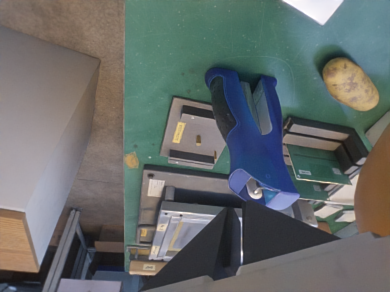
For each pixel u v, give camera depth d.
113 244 2.338
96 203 2.194
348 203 0.579
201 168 0.485
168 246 0.623
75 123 0.949
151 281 0.064
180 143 0.417
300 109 0.369
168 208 0.470
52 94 0.874
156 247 0.629
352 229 0.708
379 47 0.293
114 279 3.861
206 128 0.390
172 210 0.469
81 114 1.019
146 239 0.747
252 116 0.274
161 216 0.483
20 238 0.713
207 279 0.052
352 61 0.289
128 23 0.268
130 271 0.797
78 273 2.556
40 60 0.952
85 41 1.043
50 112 0.824
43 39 1.031
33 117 0.785
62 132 0.797
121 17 0.970
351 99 0.312
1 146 0.685
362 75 0.293
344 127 0.394
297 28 0.275
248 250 0.059
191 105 0.353
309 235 0.054
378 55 0.301
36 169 0.688
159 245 0.618
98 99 1.287
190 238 0.634
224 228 0.077
